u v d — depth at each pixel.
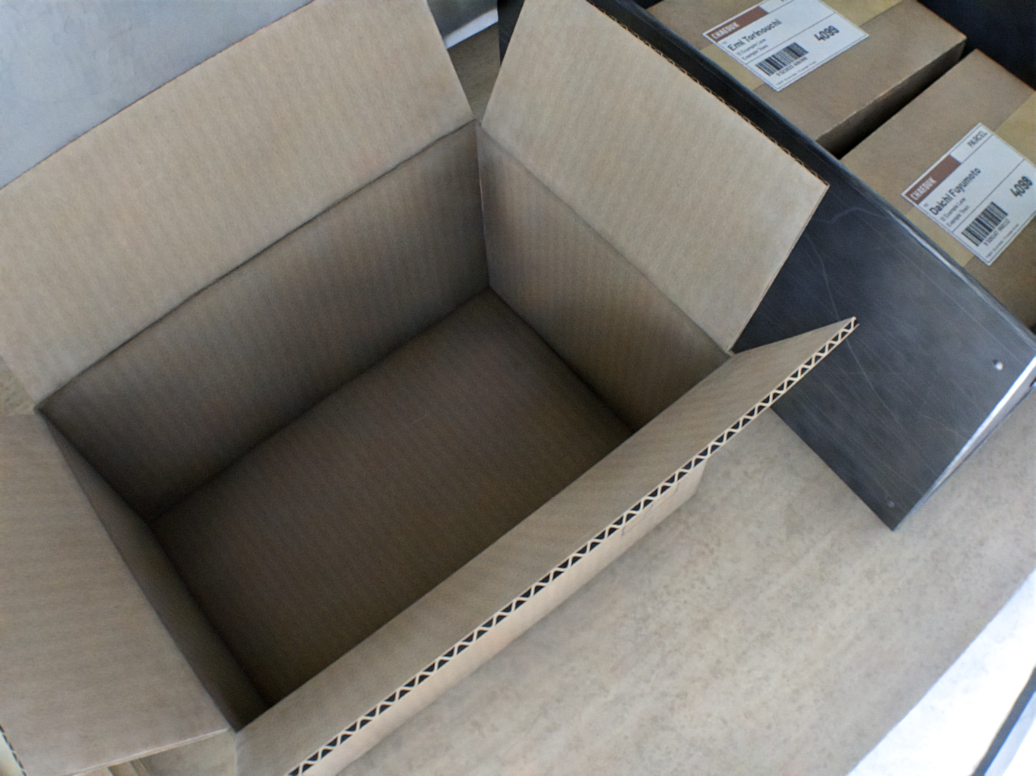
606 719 0.523
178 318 0.474
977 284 0.398
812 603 0.552
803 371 0.344
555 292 0.575
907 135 0.595
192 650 0.414
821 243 0.476
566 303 0.572
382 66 0.483
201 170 0.451
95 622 0.365
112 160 0.425
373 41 0.476
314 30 0.457
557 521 0.367
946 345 0.436
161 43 0.623
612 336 0.545
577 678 0.535
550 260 0.554
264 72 0.451
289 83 0.460
